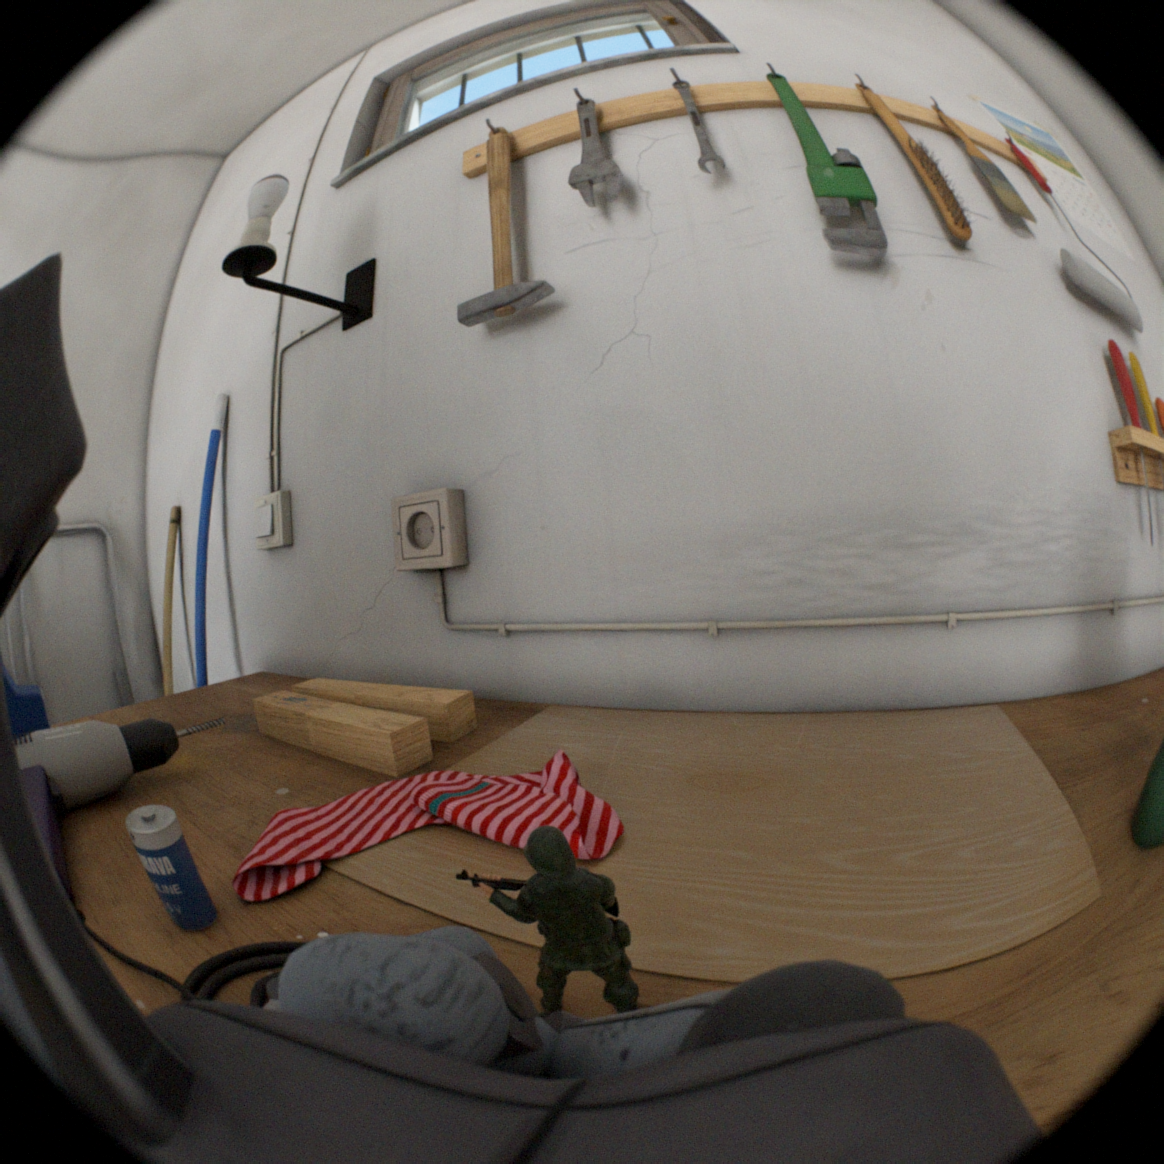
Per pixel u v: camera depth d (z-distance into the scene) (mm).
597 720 482
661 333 469
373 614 661
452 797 301
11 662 504
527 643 566
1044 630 341
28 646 610
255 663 812
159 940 133
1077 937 58
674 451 479
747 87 355
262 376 740
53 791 176
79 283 577
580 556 530
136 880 176
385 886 229
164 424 956
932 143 282
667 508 488
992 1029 52
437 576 597
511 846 272
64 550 782
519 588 563
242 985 130
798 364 420
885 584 411
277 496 701
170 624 883
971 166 264
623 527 508
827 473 423
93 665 863
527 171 503
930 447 379
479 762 399
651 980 161
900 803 253
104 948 88
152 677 1043
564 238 496
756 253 418
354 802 323
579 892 128
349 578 674
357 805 318
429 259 573
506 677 582
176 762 370
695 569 483
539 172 497
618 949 134
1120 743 187
